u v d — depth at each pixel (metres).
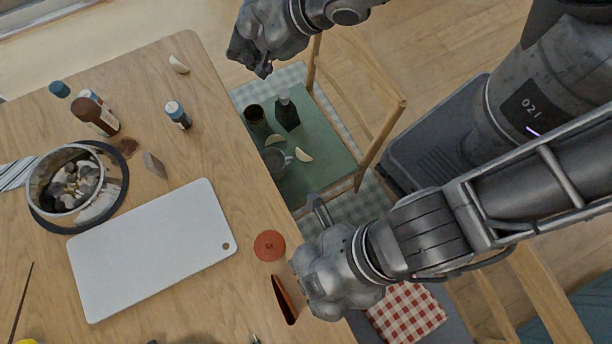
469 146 1.256
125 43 1.825
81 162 0.836
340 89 1.061
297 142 1.145
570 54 0.668
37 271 0.757
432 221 0.315
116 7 1.904
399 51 1.802
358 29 1.849
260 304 0.733
